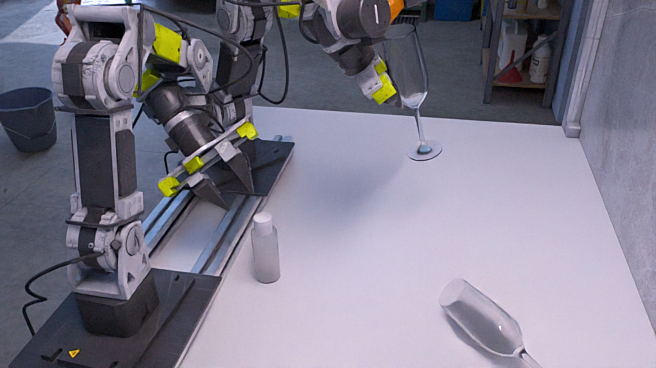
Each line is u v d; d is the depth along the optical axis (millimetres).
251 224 981
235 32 881
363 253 922
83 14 634
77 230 653
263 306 823
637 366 714
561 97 2991
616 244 926
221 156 806
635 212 870
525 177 1113
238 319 802
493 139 1256
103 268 670
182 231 987
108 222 652
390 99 800
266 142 1152
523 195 1058
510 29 3342
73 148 653
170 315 741
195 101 850
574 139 1246
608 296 823
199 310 755
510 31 3314
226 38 680
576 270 873
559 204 1029
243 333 779
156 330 714
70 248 654
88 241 648
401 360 732
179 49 762
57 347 694
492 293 834
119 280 666
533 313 797
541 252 913
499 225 979
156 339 713
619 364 717
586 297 822
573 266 881
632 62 946
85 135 646
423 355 738
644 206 837
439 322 787
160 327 719
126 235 662
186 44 788
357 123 1344
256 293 847
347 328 782
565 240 938
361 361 732
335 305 821
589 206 1021
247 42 938
